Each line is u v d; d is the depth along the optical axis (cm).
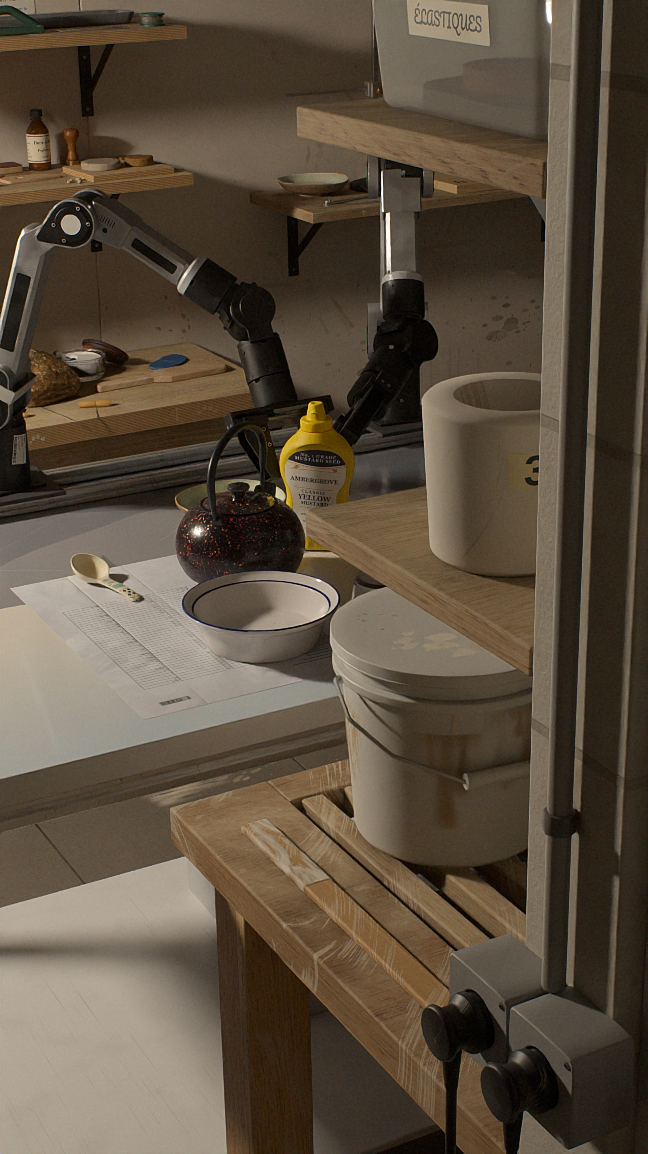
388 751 159.1
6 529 242.3
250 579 212.2
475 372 424.2
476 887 162.0
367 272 401.3
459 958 119.3
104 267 370.7
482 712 157.2
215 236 380.6
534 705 113.5
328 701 192.3
